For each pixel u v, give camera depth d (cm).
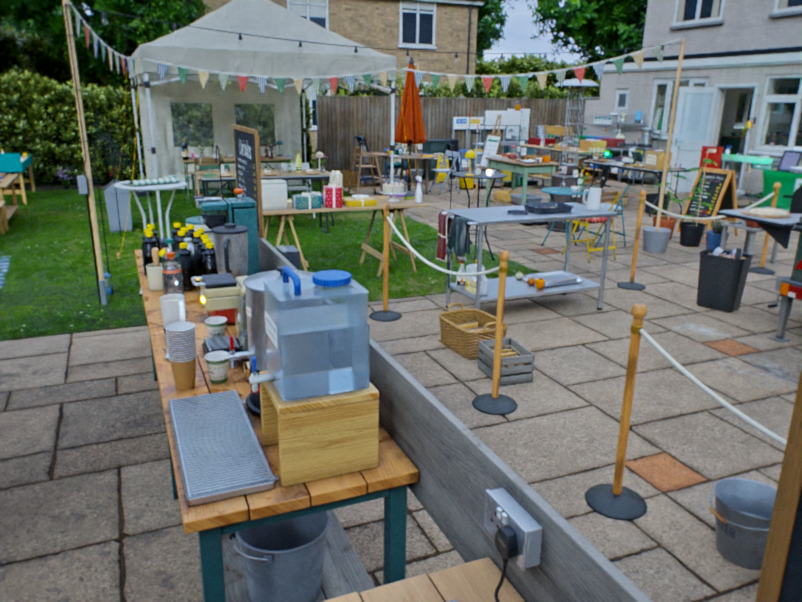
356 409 169.3
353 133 1474.3
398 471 175.2
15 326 531.2
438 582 135.7
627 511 302.3
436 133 1551.3
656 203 1088.9
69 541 280.4
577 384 441.0
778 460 353.1
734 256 597.0
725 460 351.7
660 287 673.6
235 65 783.9
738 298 597.1
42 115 1254.8
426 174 1290.0
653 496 319.1
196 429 190.1
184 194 1167.5
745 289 671.1
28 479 324.4
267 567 193.3
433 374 452.7
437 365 468.1
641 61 781.2
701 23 1471.8
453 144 1524.9
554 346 507.8
